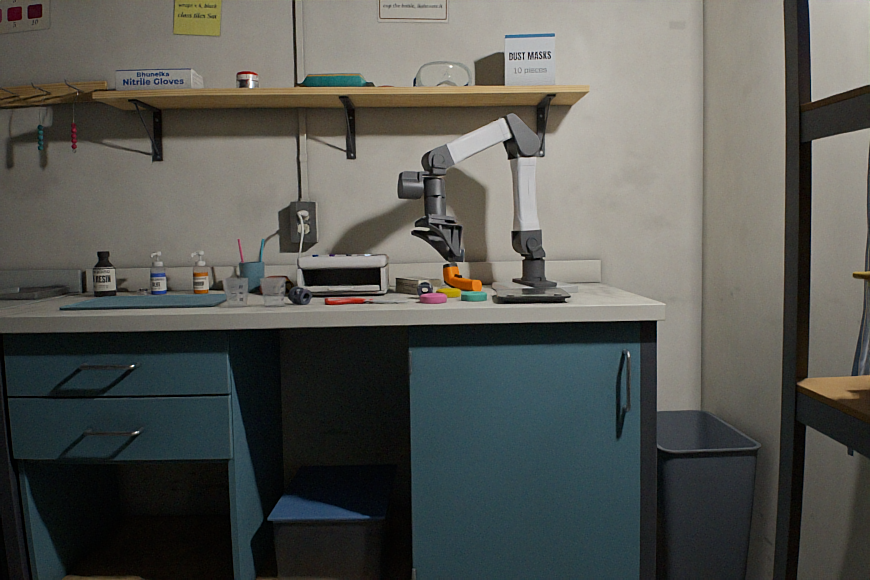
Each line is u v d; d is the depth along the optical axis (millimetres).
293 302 1686
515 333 1611
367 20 2123
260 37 2115
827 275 1507
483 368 1614
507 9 2136
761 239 1813
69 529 1813
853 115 737
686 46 2163
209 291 2094
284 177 2147
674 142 2182
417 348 1605
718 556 1791
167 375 1589
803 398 857
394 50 2132
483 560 1646
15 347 1571
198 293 2015
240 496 1668
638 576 1662
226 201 2146
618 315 1585
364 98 1988
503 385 1618
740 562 1797
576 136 2170
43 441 1589
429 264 2160
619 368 1625
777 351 1738
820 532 1529
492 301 1688
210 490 2207
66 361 1578
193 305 1663
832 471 1487
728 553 1792
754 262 1855
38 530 1654
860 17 1338
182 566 1853
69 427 1589
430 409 1616
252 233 2155
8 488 1592
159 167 2131
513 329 1610
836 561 1456
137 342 1581
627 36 2154
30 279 2119
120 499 2199
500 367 1615
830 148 1480
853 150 1394
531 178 1905
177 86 1954
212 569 1839
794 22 848
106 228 2138
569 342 1617
